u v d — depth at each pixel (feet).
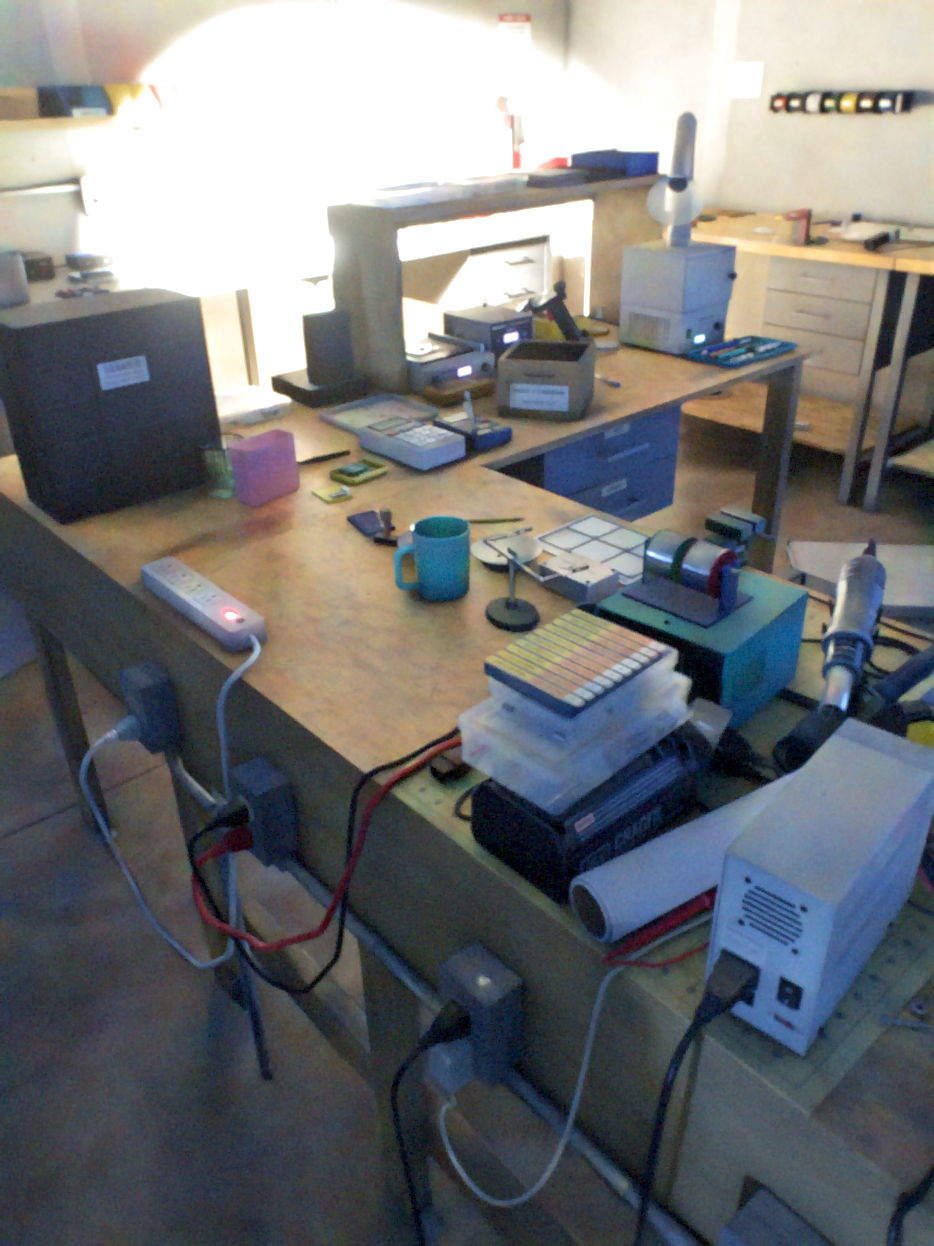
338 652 4.002
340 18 12.809
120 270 11.076
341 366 6.949
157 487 5.499
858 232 11.373
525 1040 3.106
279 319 13.767
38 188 11.094
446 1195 4.884
